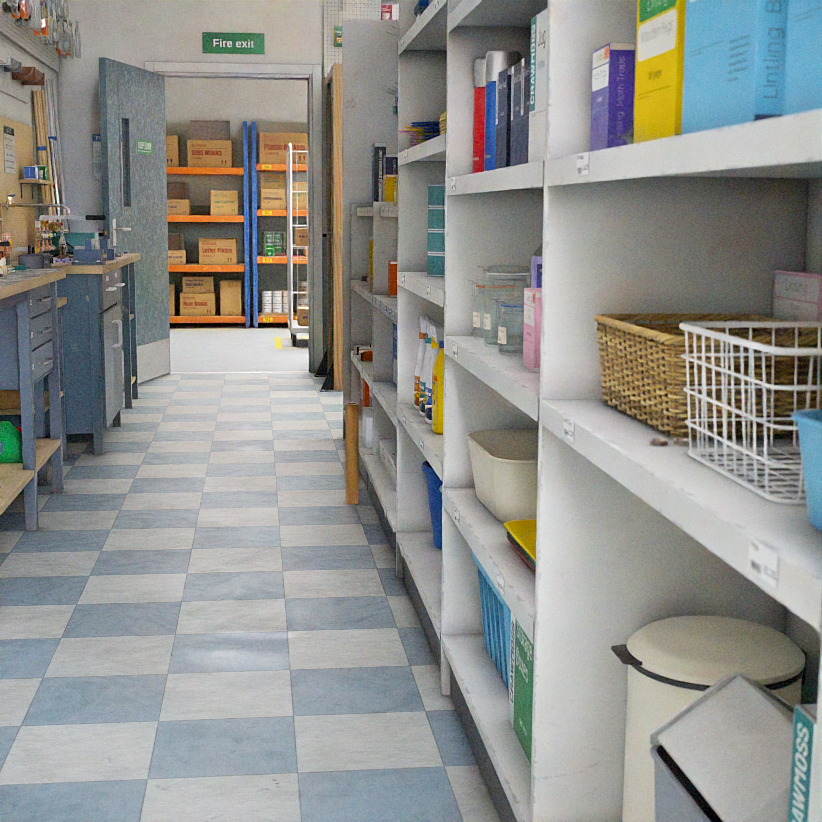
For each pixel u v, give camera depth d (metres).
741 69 1.237
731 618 1.905
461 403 2.919
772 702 1.515
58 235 7.170
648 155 1.369
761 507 1.203
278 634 3.451
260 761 2.648
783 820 1.322
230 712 2.908
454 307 2.883
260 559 4.200
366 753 2.691
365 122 6.241
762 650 1.765
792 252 1.921
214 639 3.407
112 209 7.868
